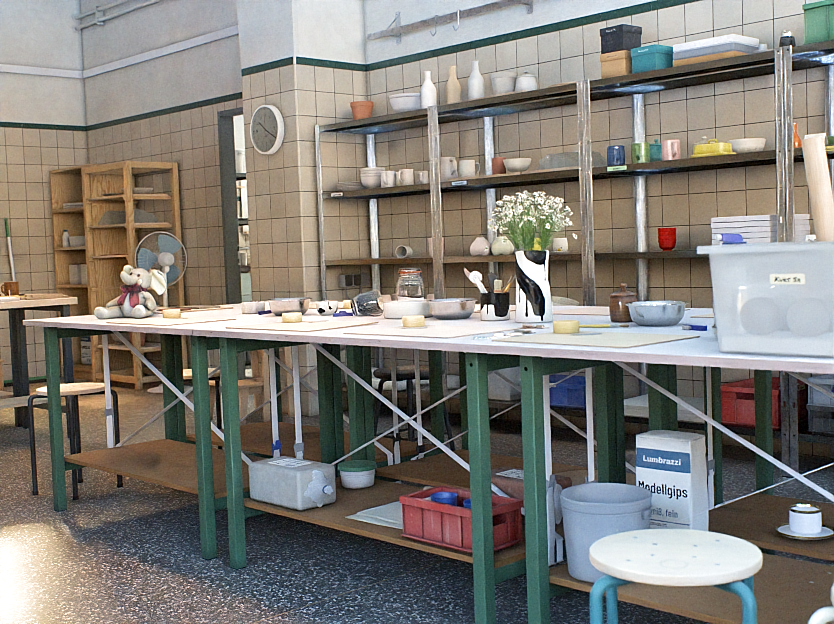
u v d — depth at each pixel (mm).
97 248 8820
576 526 2540
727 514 3117
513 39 5994
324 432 3964
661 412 2925
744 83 5026
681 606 2357
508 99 5460
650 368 2935
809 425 4451
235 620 3014
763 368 2060
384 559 3549
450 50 6340
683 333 2666
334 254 6728
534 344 2526
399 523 3137
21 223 9146
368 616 3006
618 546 1973
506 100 5470
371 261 6283
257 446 4489
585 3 5636
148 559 3652
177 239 8254
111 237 8905
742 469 4702
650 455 2782
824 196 2526
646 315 2883
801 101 4835
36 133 9225
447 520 2865
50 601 3243
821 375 4511
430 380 4370
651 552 1928
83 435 6262
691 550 1931
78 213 9447
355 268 6850
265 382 6516
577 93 5146
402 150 6691
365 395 3862
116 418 4792
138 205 8993
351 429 3853
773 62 4648
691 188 5263
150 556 3688
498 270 6193
